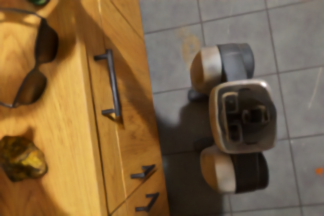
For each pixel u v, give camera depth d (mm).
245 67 535
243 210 1196
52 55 422
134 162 684
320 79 1159
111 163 529
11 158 403
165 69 1269
